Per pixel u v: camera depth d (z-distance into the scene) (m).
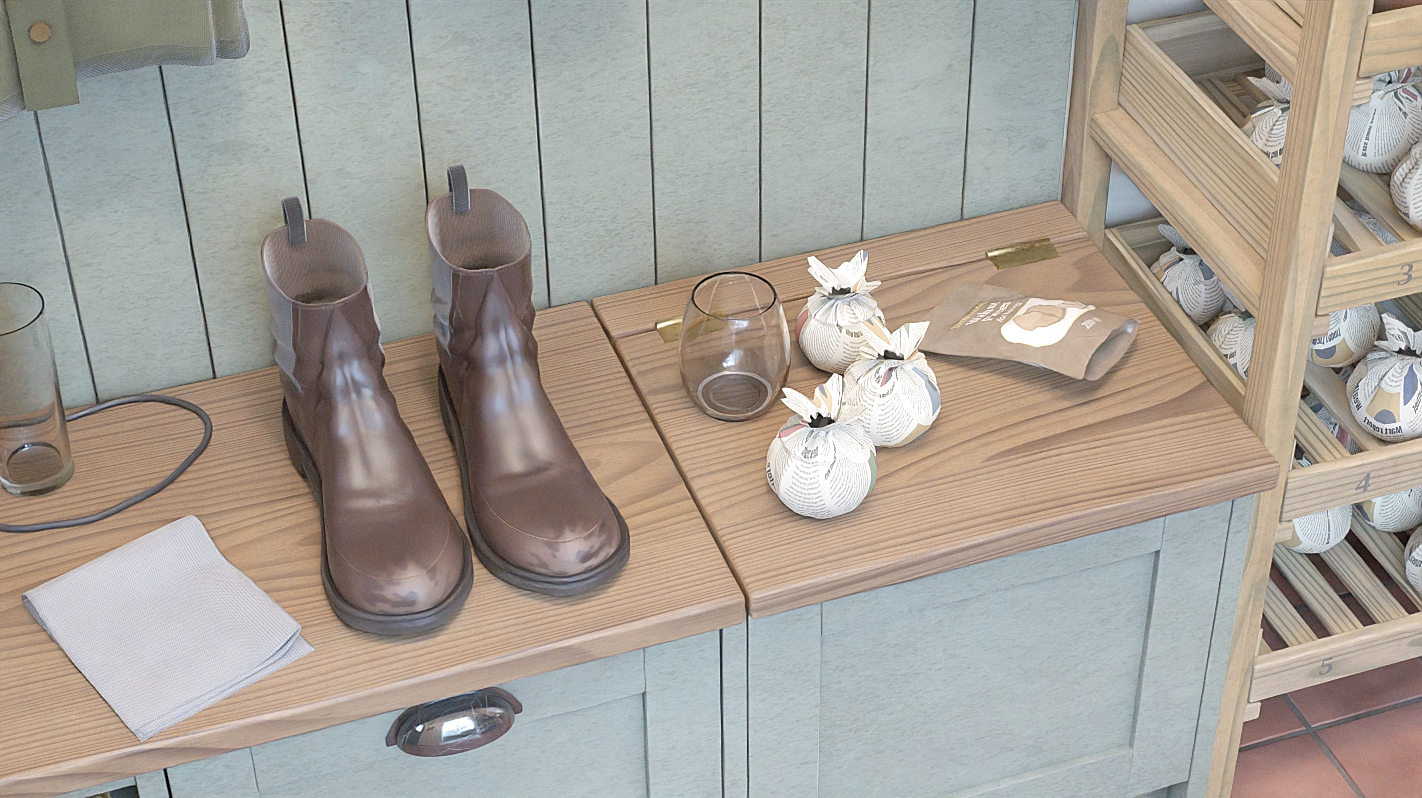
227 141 1.850
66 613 1.732
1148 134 2.056
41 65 1.646
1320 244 1.800
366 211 1.929
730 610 1.758
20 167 1.804
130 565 1.768
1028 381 1.953
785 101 2.002
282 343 1.796
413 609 1.705
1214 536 1.937
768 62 1.974
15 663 1.711
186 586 1.764
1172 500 1.849
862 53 2.000
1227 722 2.110
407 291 1.988
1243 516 1.934
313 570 1.784
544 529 1.741
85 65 1.685
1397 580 2.218
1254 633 2.049
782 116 2.010
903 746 1.974
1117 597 1.953
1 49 1.632
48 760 1.637
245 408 1.938
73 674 1.702
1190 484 1.850
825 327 1.930
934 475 1.861
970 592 1.879
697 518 1.825
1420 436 2.019
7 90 1.654
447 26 1.855
